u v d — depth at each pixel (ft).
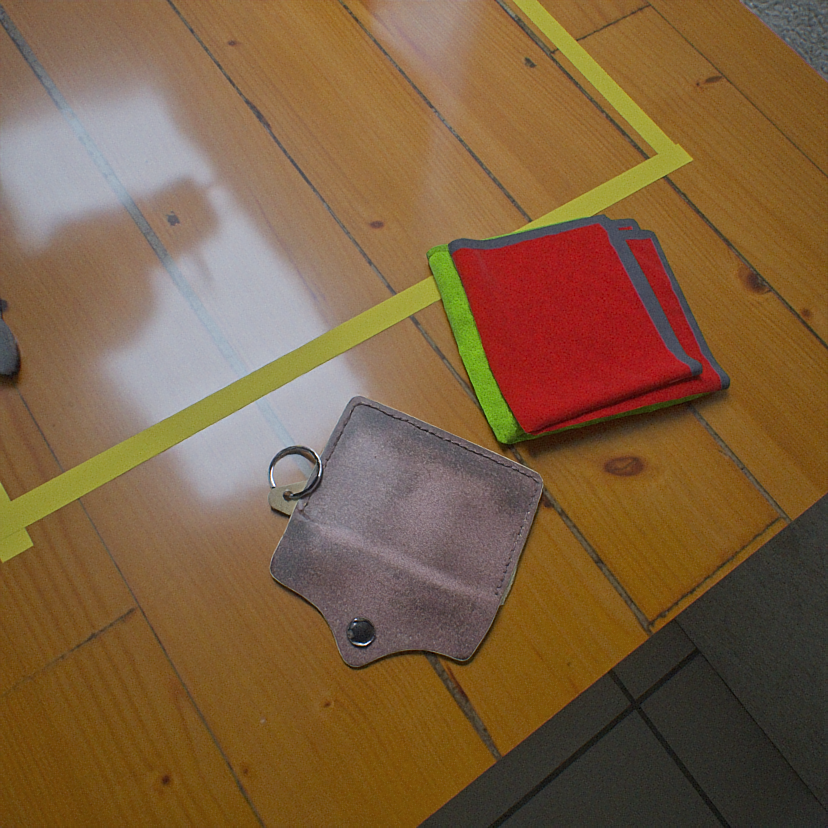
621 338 1.283
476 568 1.134
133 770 1.005
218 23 1.525
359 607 1.099
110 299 1.266
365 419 1.206
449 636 1.095
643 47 1.614
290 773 1.021
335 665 1.079
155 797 0.995
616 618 1.143
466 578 1.125
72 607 1.075
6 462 1.145
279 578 1.104
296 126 1.444
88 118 1.404
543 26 1.608
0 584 1.078
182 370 1.230
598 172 1.471
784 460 1.271
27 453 1.154
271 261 1.324
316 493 1.156
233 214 1.354
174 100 1.440
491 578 1.135
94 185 1.349
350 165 1.420
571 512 1.200
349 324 1.290
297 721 1.046
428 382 1.264
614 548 1.184
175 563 1.112
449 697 1.077
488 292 1.267
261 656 1.074
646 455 1.251
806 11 1.817
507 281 1.302
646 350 1.276
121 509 1.135
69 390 1.198
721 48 1.635
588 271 1.329
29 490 1.133
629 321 1.298
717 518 1.220
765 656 3.558
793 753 3.830
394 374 1.263
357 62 1.520
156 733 1.024
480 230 1.392
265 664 1.071
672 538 1.200
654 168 1.487
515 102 1.520
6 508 1.118
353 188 1.401
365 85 1.499
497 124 1.493
